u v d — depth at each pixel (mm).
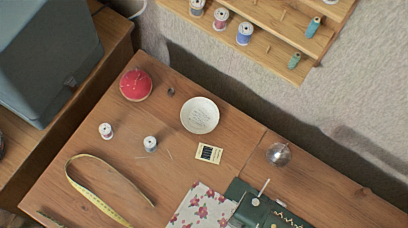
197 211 1090
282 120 1292
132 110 1159
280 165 1121
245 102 1334
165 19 1187
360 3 747
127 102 1164
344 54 882
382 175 1221
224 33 933
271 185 1118
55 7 872
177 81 1188
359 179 1327
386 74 860
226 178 1118
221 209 1091
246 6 834
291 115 1233
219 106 1173
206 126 1151
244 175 1122
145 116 1155
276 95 1186
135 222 1077
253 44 929
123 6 1266
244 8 832
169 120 1155
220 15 897
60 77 1048
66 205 1081
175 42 1267
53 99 1078
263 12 832
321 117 1146
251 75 1173
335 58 909
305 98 1112
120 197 1092
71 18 946
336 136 1185
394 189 1250
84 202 1085
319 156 1354
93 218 1075
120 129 1142
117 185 1100
